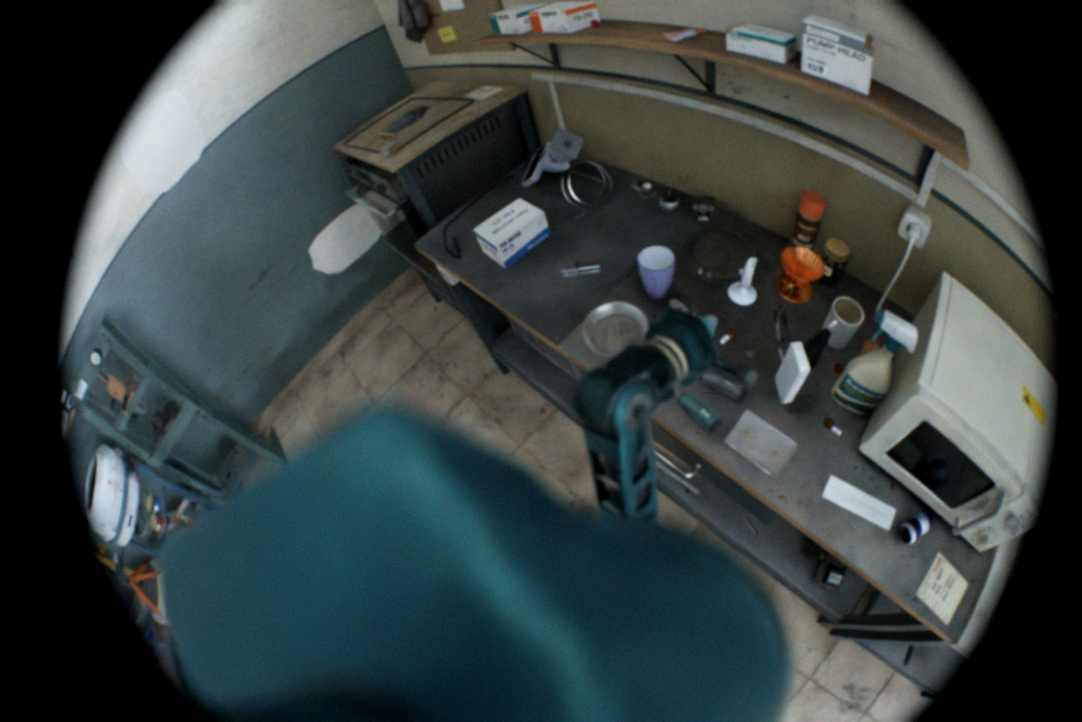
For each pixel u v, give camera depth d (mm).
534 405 1898
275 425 2190
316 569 79
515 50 1141
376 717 52
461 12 1087
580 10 738
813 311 857
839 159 684
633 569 97
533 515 103
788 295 883
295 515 88
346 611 73
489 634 67
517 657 63
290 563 81
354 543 81
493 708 58
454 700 60
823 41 413
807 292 883
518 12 805
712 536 1434
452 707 59
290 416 2198
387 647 67
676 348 440
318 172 1712
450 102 1331
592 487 1644
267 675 64
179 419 1349
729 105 817
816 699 953
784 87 666
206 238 1406
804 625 1148
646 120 1052
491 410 1931
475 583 73
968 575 438
